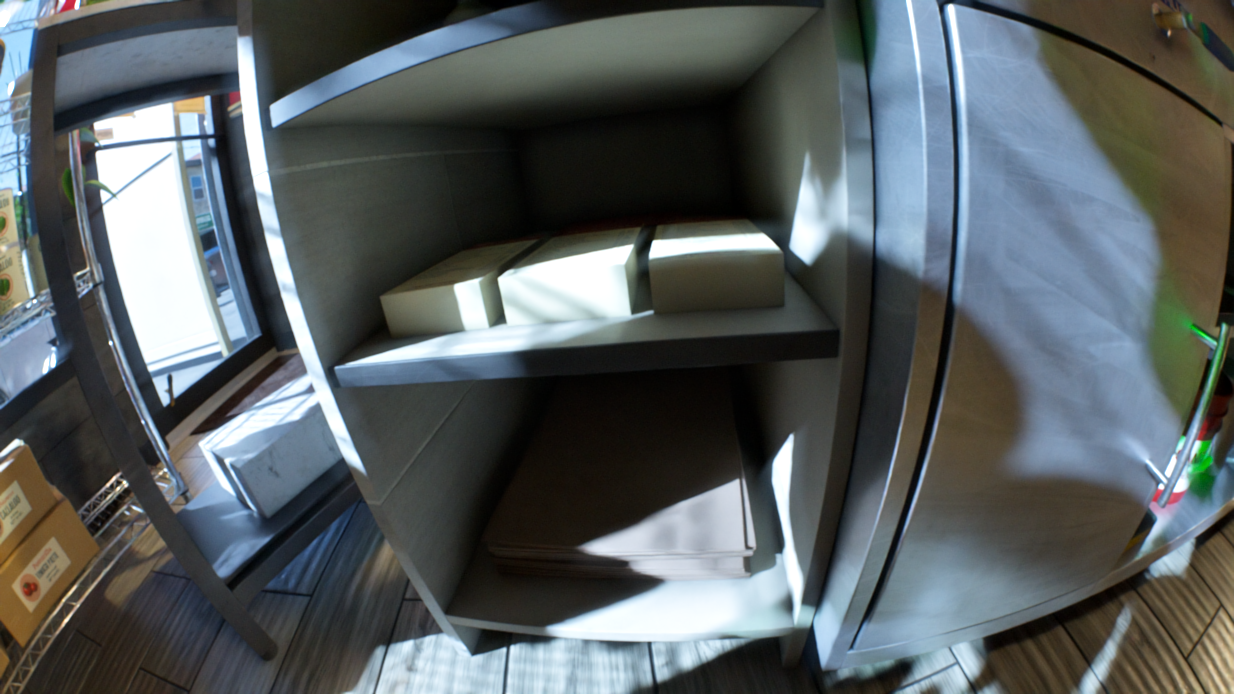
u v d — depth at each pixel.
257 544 0.512
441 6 0.491
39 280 0.347
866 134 0.215
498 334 0.348
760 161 0.480
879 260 0.241
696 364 0.297
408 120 0.417
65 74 0.190
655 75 0.412
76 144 0.356
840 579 0.328
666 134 0.774
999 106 0.144
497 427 0.682
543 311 0.353
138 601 0.513
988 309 0.189
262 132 0.250
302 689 0.437
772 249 0.324
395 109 0.345
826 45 0.206
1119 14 0.087
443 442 0.524
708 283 0.328
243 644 0.489
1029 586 0.279
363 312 0.391
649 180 0.816
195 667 0.422
